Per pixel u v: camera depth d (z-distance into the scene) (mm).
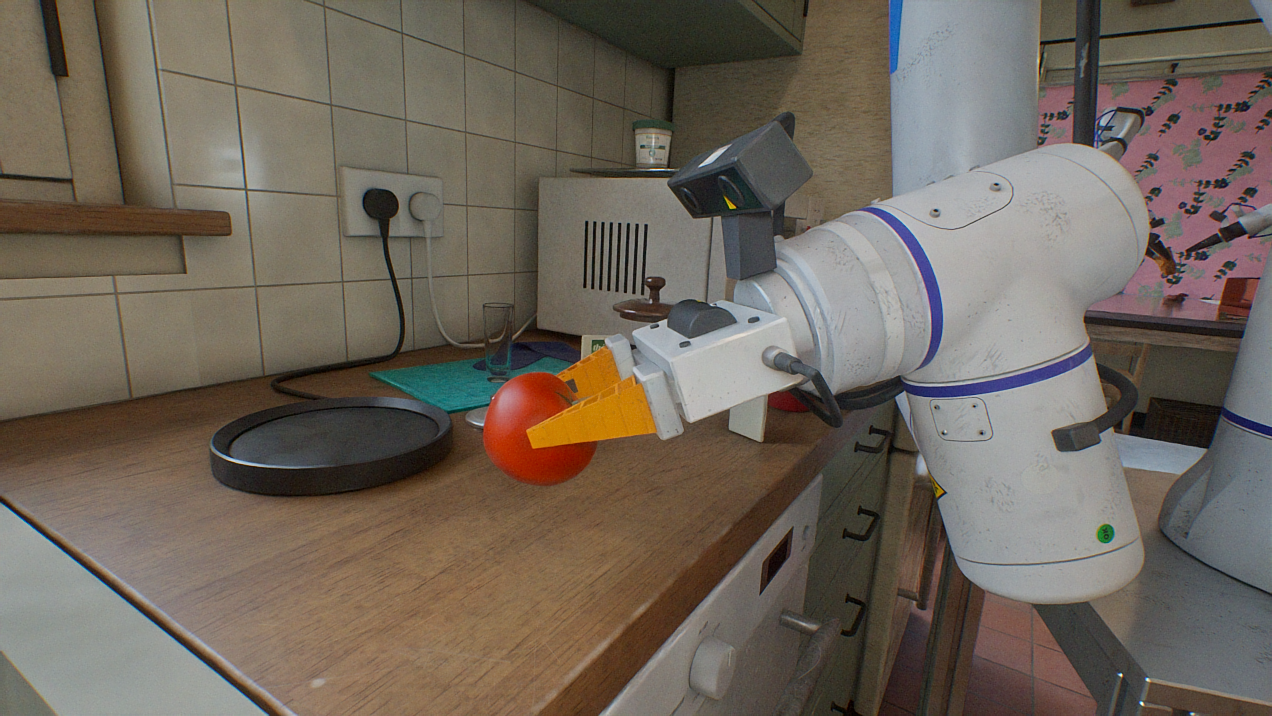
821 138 1249
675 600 368
